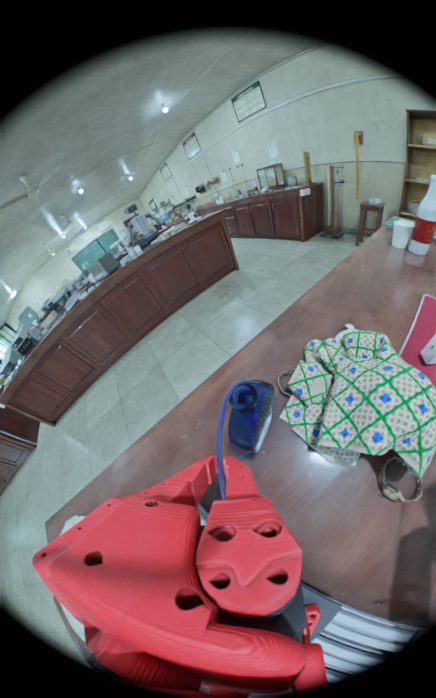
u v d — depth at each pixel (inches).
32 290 236.16
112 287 60.80
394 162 36.42
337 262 70.43
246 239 131.00
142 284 68.90
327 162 61.07
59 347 57.72
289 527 6.69
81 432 59.74
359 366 7.75
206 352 61.73
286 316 15.54
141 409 55.97
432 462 5.45
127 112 36.95
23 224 70.97
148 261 64.32
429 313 10.04
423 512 4.35
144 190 237.65
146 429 50.28
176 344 70.92
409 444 4.90
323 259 75.48
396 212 55.09
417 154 24.99
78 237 249.45
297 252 87.97
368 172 50.23
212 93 43.20
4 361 51.23
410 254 15.26
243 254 109.45
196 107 55.59
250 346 14.79
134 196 250.56
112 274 57.97
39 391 58.11
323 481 7.50
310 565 5.17
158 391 58.29
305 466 8.29
